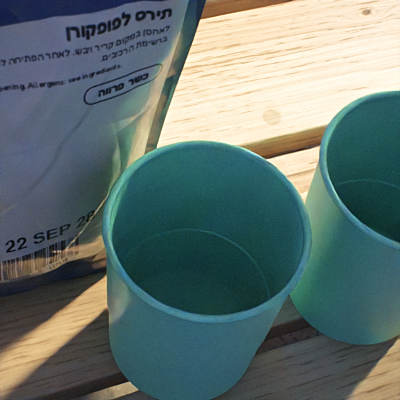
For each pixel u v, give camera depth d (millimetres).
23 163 336
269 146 491
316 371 423
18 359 410
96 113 333
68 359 413
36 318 421
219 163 368
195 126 485
